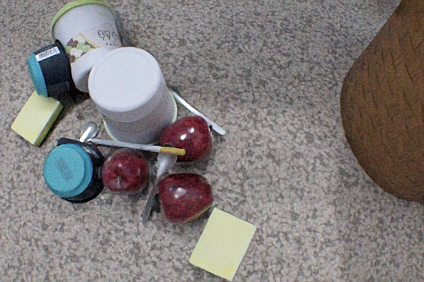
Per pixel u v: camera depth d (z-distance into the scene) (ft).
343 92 1.487
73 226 1.316
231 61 1.594
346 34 1.681
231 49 1.619
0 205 1.333
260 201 1.365
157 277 1.253
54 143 1.443
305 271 1.261
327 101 1.528
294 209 1.353
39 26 1.695
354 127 1.349
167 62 1.590
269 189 1.382
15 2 1.786
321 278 1.248
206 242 1.211
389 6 1.795
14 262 1.244
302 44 1.642
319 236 1.311
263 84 1.552
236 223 1.236
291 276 1.255
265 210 1.352
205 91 1.535
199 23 1.677
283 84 1.554
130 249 1.291
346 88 1.453
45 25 1.695
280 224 1.331
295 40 1.650
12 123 1.478
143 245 1.298
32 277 1.226
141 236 1.310
